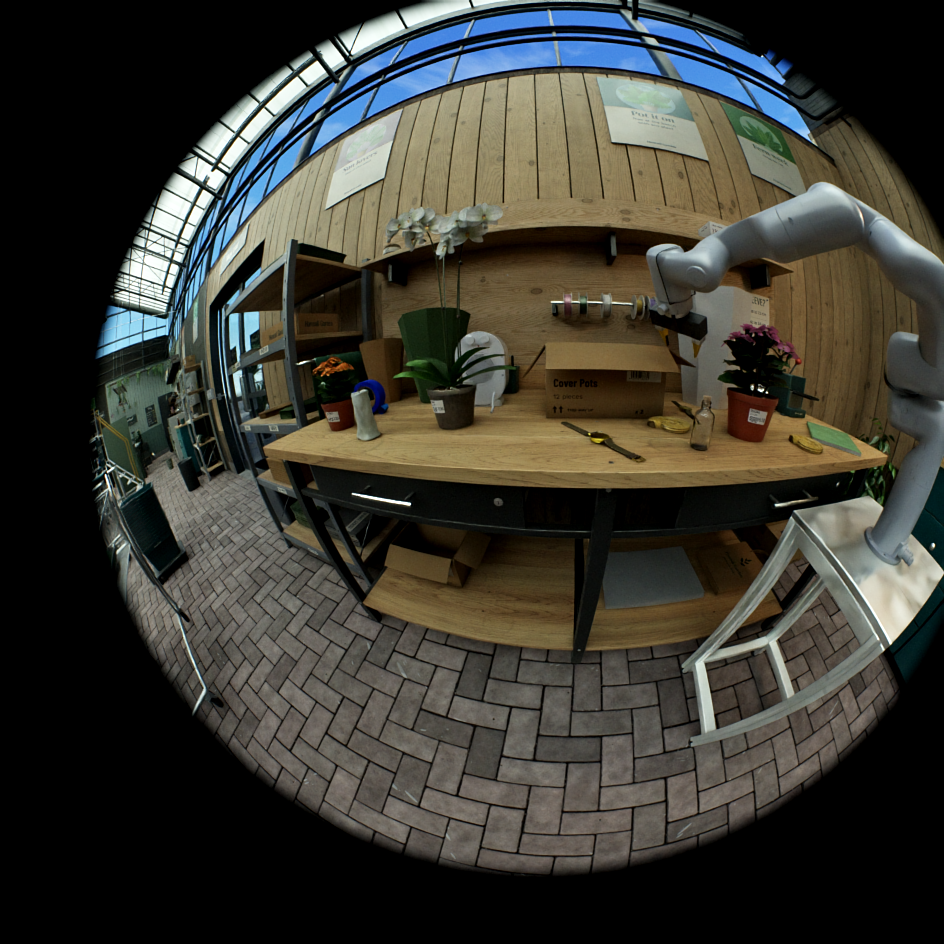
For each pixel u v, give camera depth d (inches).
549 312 37.29
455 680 24.16
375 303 39.50
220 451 69.27
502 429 21.97
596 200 29.51
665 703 18.64
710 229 24.59
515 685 24.31
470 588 35.18
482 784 8.50
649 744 13.00
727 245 11.48
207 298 39.13
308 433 22.56
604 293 35.29
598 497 16.75
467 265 35.56
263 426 28.68
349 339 40.83
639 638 25.44
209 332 45.39
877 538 5.97
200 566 19.72
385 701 17.84
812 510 12.55
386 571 36.28
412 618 28.27
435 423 24.27
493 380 29.08
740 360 17.94
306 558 41.03
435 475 15.73
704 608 27.56
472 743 14.65
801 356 33.17
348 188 28.95
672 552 39.22
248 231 29.79
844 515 10.47
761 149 15.80
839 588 6.32
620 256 32.79
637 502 47.98
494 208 13.68
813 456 13.59
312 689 14.11
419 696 20.33
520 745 15.01
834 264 22.71
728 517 16.64
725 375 18.23
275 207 28.05
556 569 39.39
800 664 14.00
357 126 20.08
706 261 11.07
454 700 20.88
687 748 10.52
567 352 21.25
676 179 25.83
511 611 31.37
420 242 17.38
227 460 71.25
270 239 32.56
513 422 23.84
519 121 23.55
